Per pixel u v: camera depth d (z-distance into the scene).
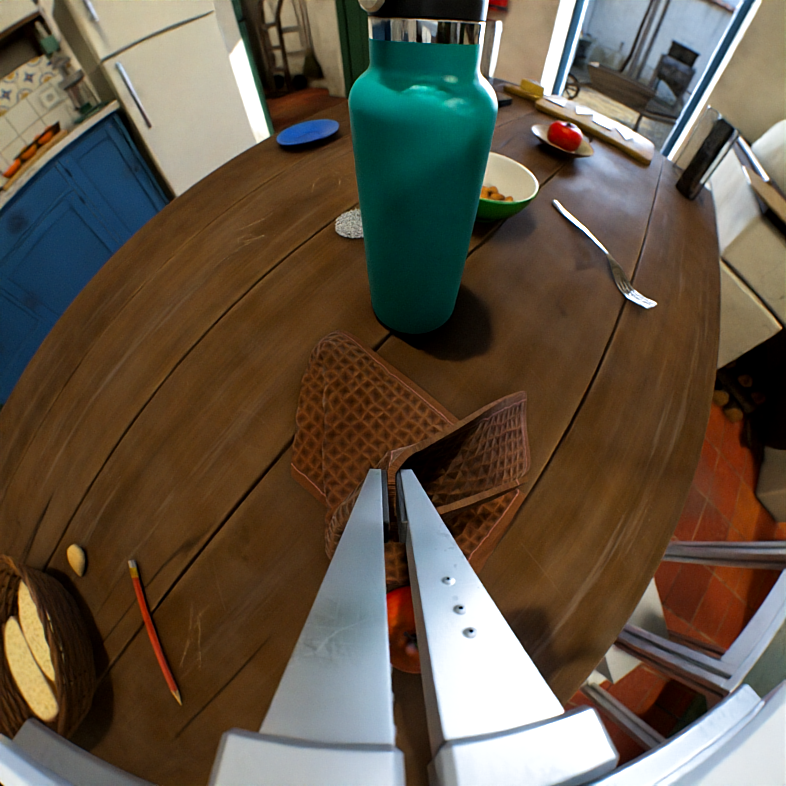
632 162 0.429
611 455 0.231
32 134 0.531
